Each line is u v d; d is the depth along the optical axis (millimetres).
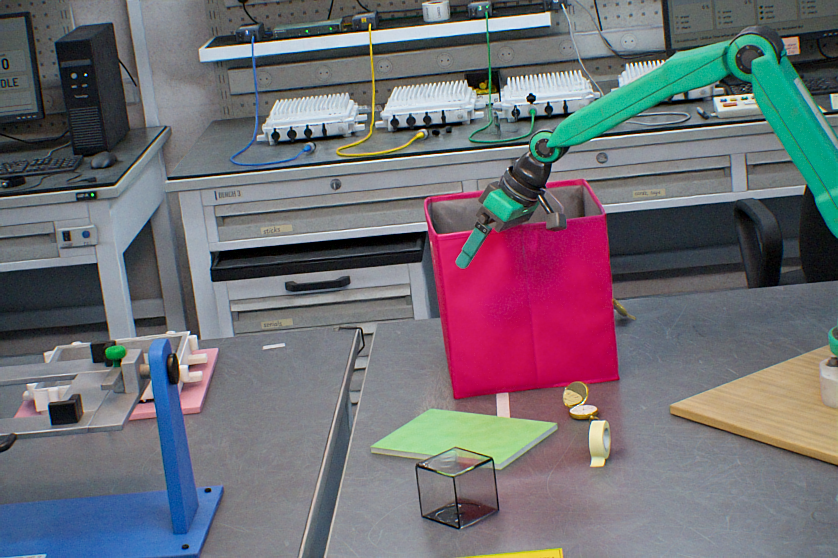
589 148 4863
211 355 3316
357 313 4942
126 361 2499
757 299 3316
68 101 5322
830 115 4813
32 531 2609
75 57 5285
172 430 2509
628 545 2366
